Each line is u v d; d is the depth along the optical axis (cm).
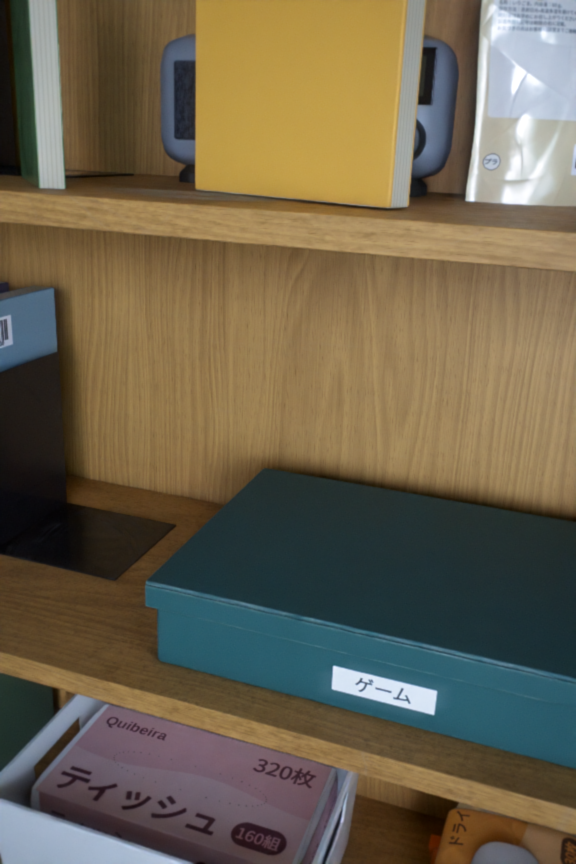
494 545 55.2
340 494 62.2
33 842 61.2
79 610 56.1
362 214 36.6
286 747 46.0
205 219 37.8
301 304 65.3
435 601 48.0
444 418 64.3
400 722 46.4
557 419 61.4
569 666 42.5
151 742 70.2
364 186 39.6
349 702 47.1
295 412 68.5
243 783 66.2
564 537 56.9
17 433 63.8
